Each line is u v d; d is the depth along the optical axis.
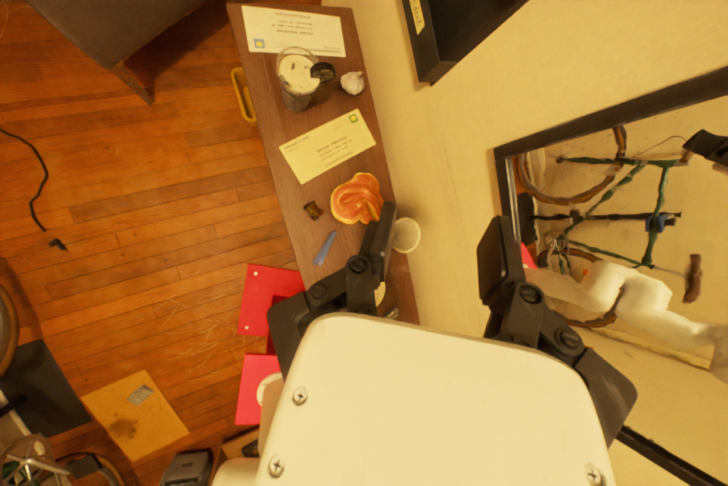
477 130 0.387
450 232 0.538
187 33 1.021
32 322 0.923
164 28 0.770
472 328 0.559
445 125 0.451
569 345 0.078
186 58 1.034
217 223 1.174
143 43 0.752
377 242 0.107
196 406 1.221
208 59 1.068
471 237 0.479
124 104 0.968
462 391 0.062
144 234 1.057
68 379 0.992
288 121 0.526
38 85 0.848
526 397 0.060
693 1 0.158
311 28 0.516
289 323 0.096
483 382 0.064
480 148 0.393
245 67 0.479
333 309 0.109
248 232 1.235
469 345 0.072
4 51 0.795
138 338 1.089
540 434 0.054
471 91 0.373
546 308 0.089
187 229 1.125
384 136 0.681
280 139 0.525
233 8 0.455
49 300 0.940
